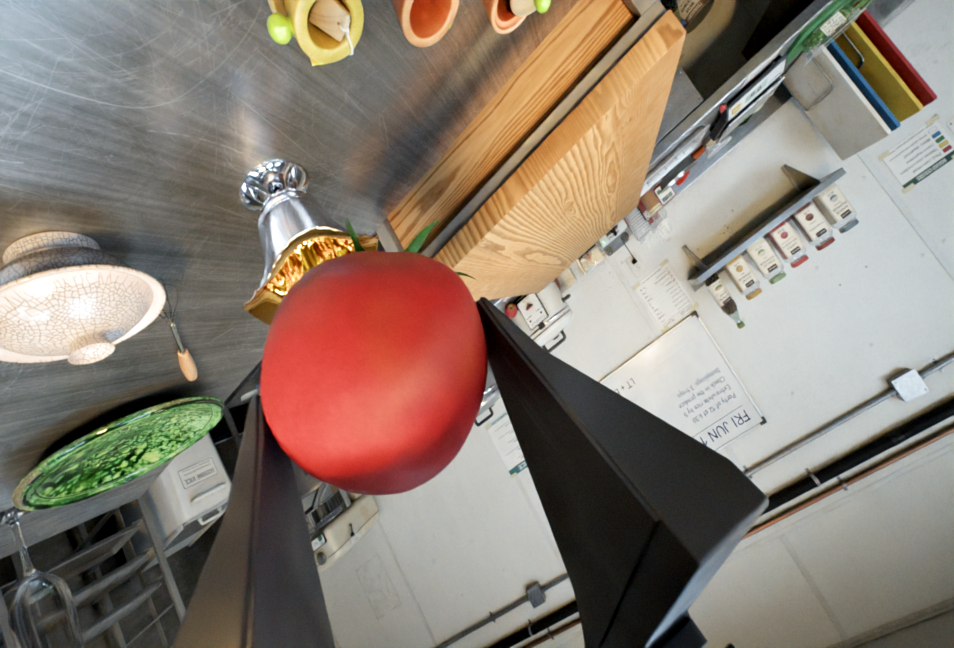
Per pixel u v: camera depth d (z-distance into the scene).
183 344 0.501
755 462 1.991
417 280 0.088
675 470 0.072
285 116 0.336
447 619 2.685
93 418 0.502
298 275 0.415
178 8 0.232
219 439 3.091
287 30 0.247
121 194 0.297
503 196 0.527
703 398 2.054
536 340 1.866
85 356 0.293
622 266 2.181
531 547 2.444
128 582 2.249
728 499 0.067
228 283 0.463
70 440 0.507
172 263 0.383
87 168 0.268
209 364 0.584
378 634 2.905
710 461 0.072
